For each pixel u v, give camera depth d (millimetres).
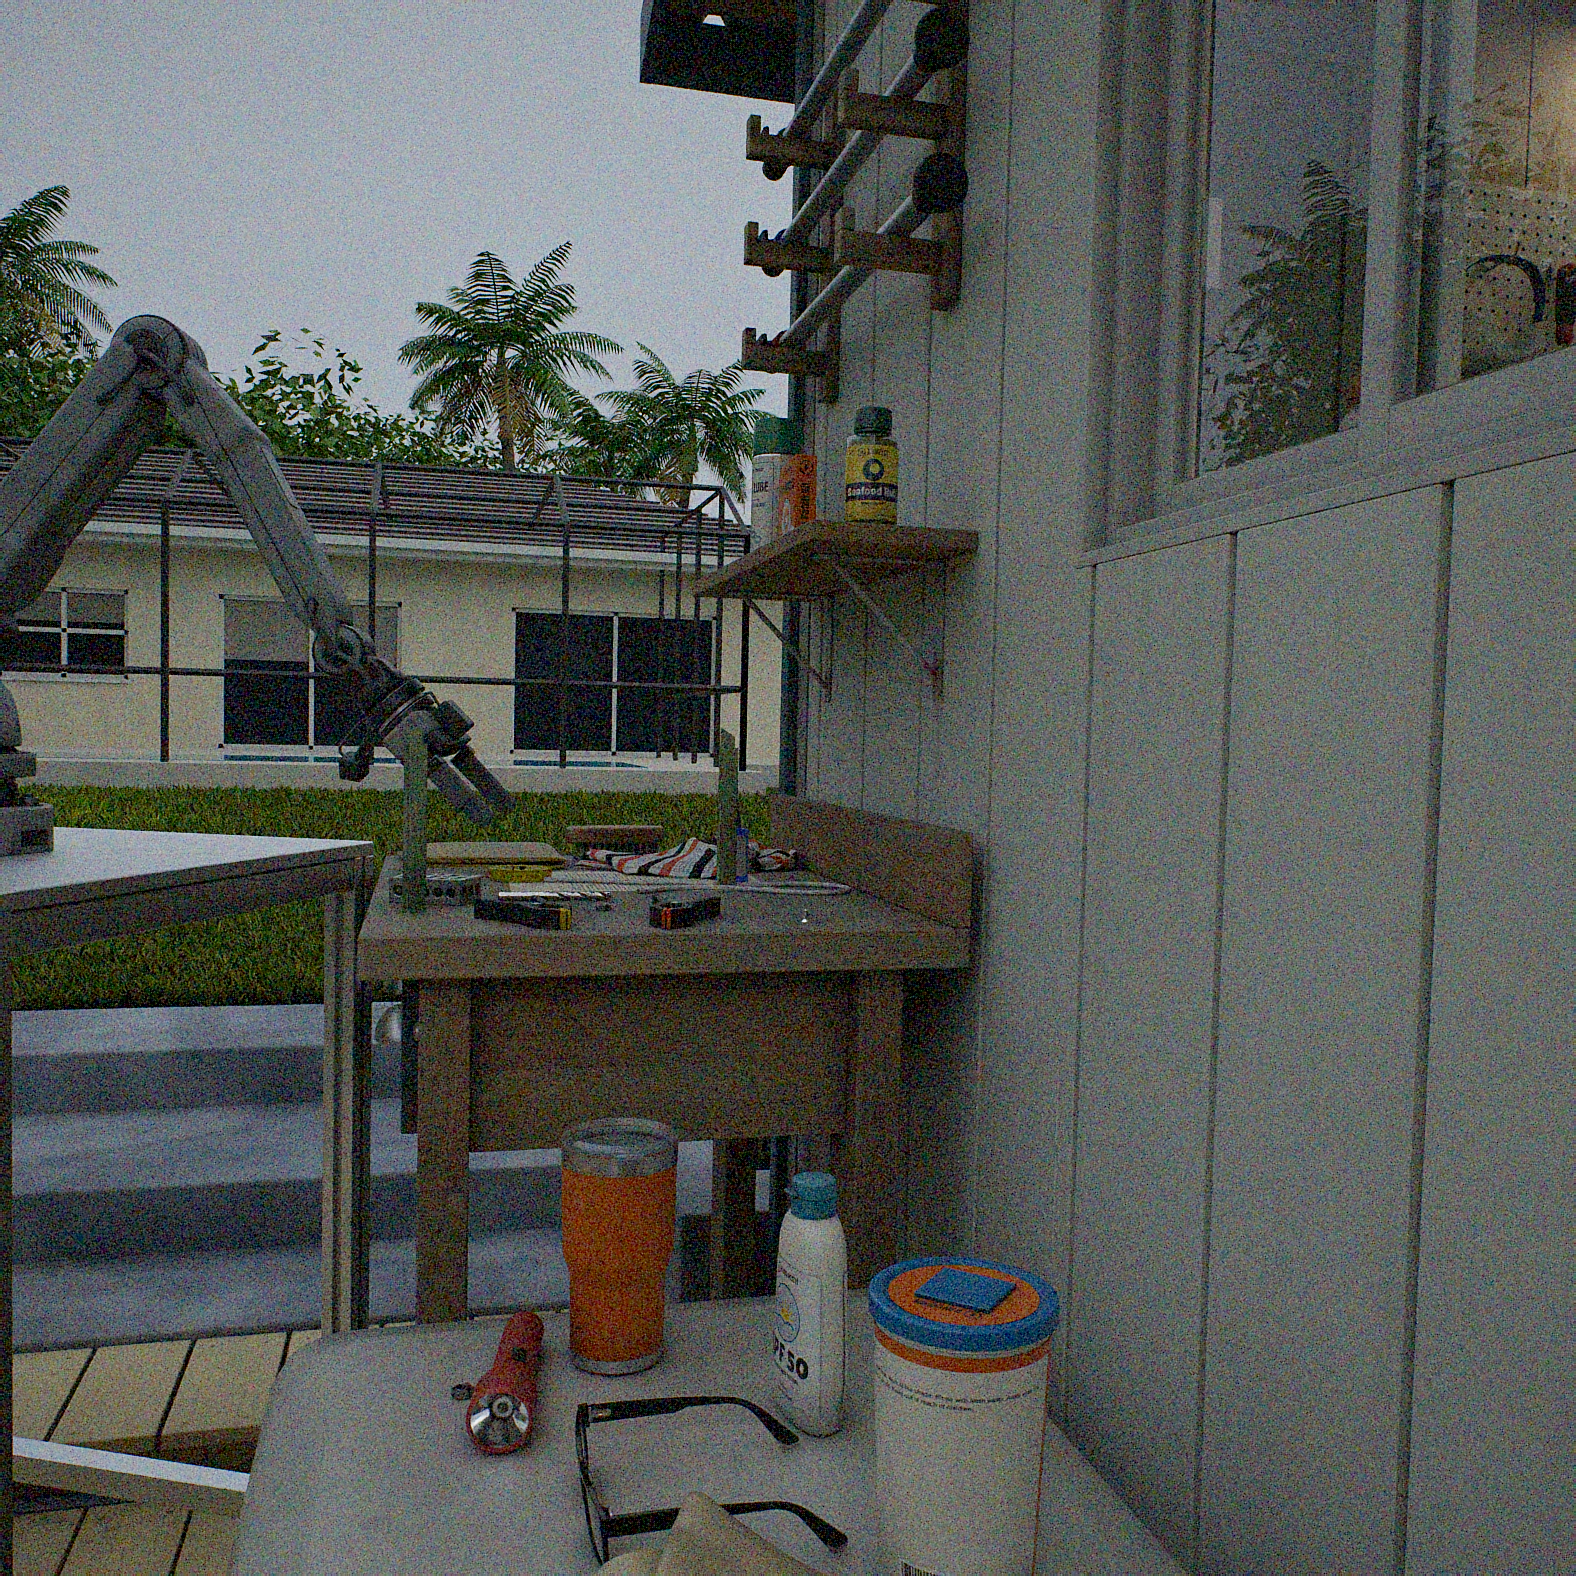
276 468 1423
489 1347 1082
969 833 1311
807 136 1990
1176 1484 985
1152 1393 1019
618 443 32163
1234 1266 917
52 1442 1897
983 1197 1332
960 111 1405
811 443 1971
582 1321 1042
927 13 1294
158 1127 2890
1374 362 828
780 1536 838
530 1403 927
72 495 1381
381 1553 811
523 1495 876
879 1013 1329
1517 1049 681
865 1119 1331
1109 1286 1085
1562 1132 654
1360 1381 793
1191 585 979
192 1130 2877
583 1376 1038
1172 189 1101
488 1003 1266
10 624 1428
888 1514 757
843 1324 956
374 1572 793
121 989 3514
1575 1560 643
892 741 1610
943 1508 733
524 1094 1279
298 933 4522
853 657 1763
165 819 8970
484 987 1265
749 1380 1038
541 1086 1282
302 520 1430
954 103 1403
